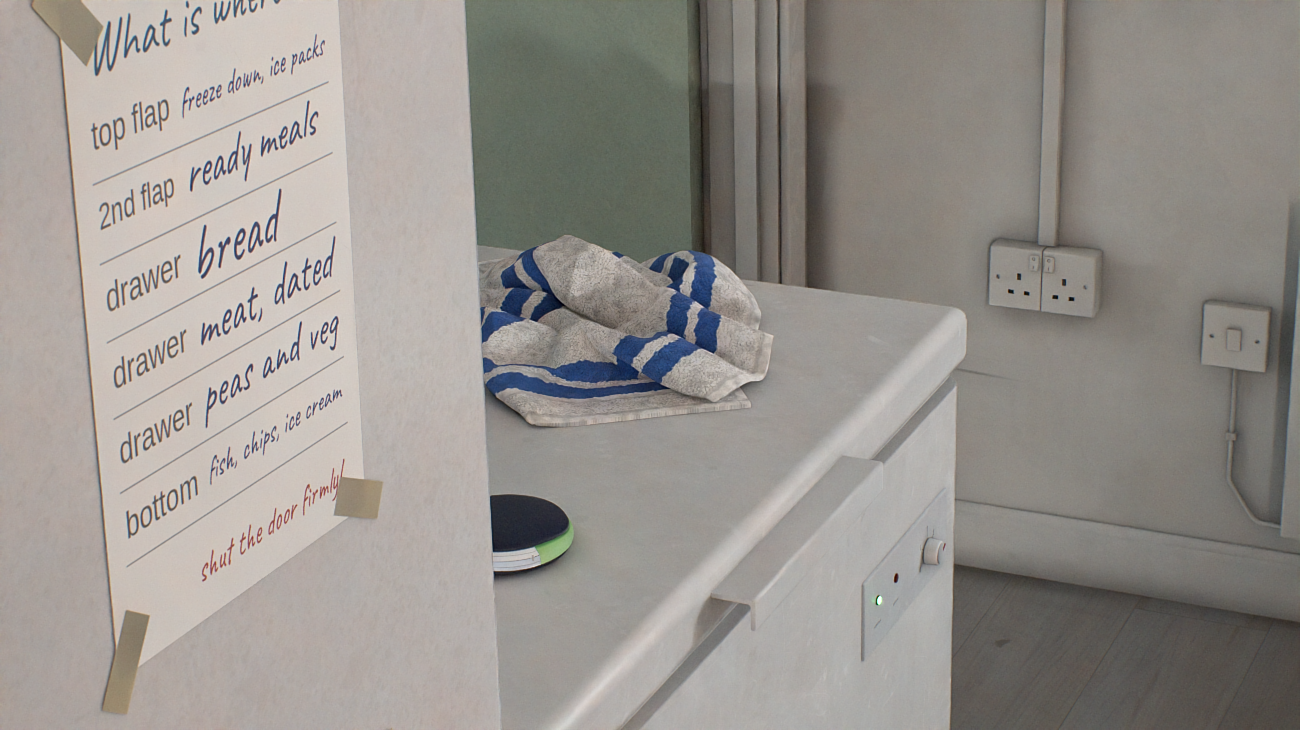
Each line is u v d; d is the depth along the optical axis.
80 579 1.124
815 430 2.102
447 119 1.364
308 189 1.248
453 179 1.379
